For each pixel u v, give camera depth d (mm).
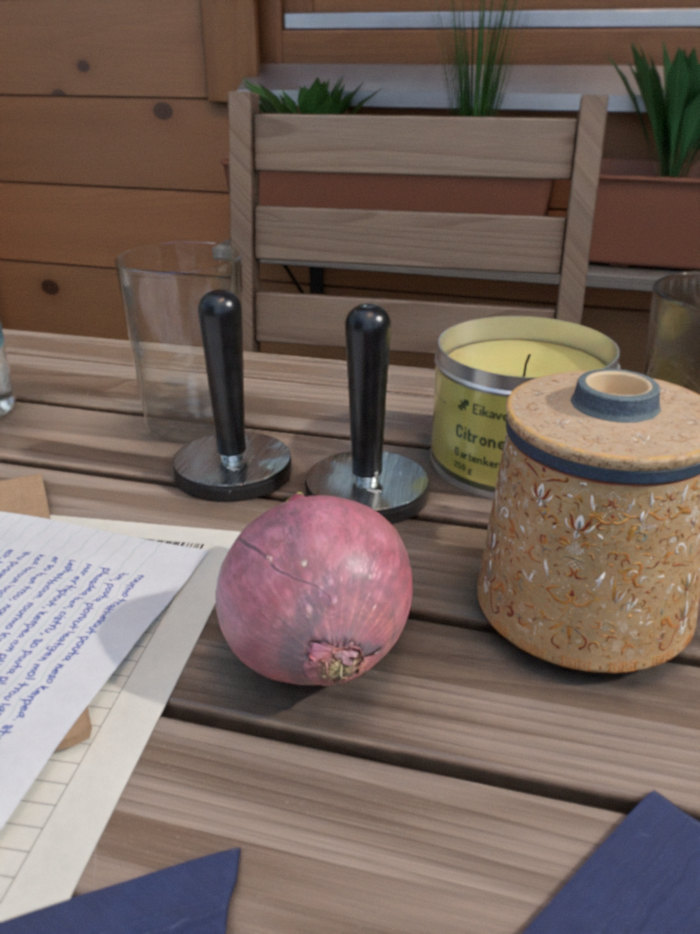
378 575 284
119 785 276
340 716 303
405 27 1465
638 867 245
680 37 1343
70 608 348
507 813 265
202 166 1655
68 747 290
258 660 288
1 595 355
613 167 1409
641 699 309
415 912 236
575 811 266
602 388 312
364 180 1365
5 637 332
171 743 292
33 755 277
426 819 263
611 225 1300
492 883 244
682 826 258
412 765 291
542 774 279
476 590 368
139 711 305
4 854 253
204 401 553
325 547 280
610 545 287
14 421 528
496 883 244
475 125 905
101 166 1719
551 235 923
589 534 288
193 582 375
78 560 381
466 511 427
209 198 1682
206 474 444
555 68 1407
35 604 350
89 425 522
